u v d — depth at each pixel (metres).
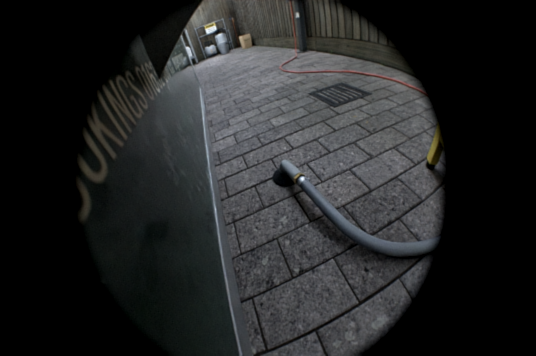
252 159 0.668
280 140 0.710
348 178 0.492
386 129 0.599
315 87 1.026
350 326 0.266
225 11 3.914
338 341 0.255
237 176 0.618
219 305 0.242
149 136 0.222
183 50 1.125
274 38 2.654
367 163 0.511
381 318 0.257
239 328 0.265
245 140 0.787
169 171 0.252
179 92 0.523
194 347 0.141
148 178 0.186
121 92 0.175
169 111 0.351
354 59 1.320
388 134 0.578
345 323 0.271
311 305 0.307
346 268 0.335
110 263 0.096
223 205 0.538
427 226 0.335
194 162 0.417
